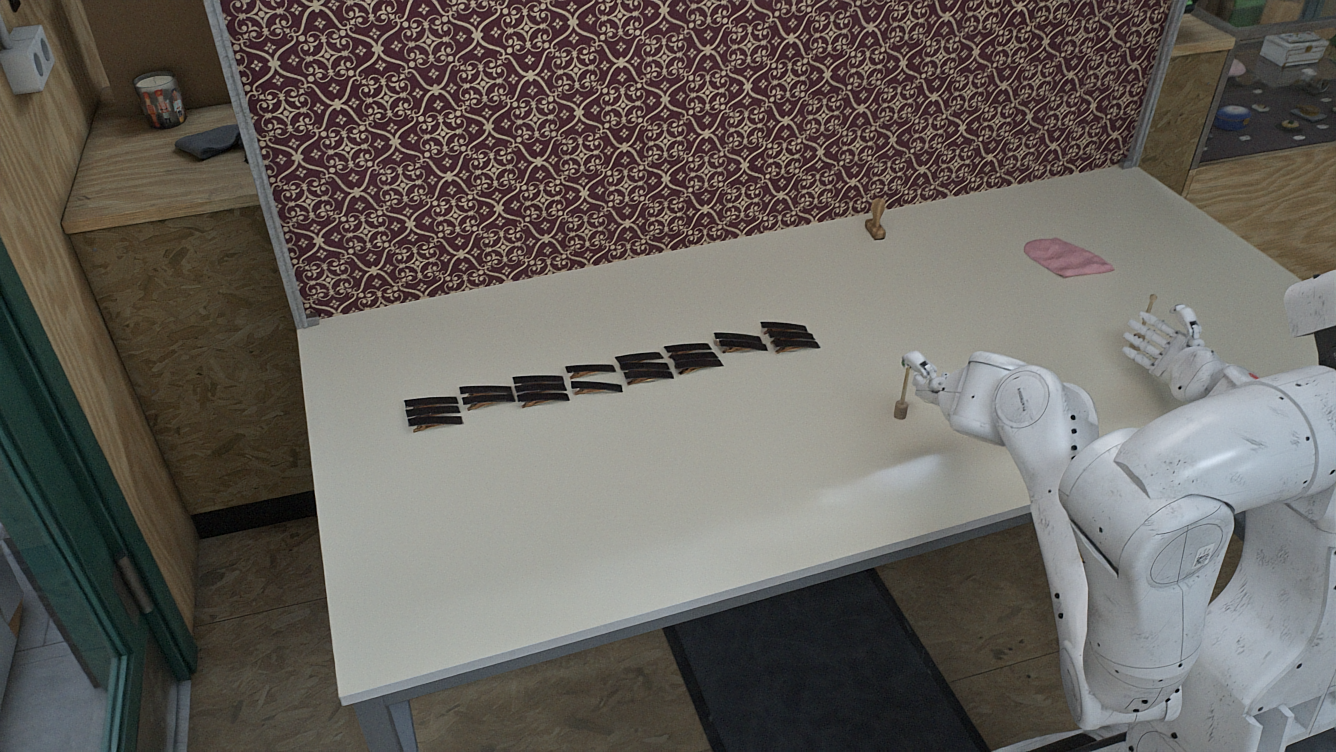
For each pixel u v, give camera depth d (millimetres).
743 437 1588
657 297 1879
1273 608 962
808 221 2065
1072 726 2004
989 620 2203
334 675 2115
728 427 1606
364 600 1353
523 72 1688
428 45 1611
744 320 1822
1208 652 999
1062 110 2104
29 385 1606
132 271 1951
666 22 1715
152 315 2018
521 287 1909
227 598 2271
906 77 1934
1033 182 2194
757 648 2148
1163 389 1664
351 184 1707
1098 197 2143
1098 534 825
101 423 1867
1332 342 837
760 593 1408
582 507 1478
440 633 1311
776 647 2149
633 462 1548
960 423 1193
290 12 1515
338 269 1793
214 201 1904
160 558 2067
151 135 2111
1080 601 1018
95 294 1958
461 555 1411
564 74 1713
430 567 1396
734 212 1993
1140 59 2090
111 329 2011
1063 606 1032
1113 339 1768
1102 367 1709
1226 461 779
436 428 1612
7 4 1779
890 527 1442
